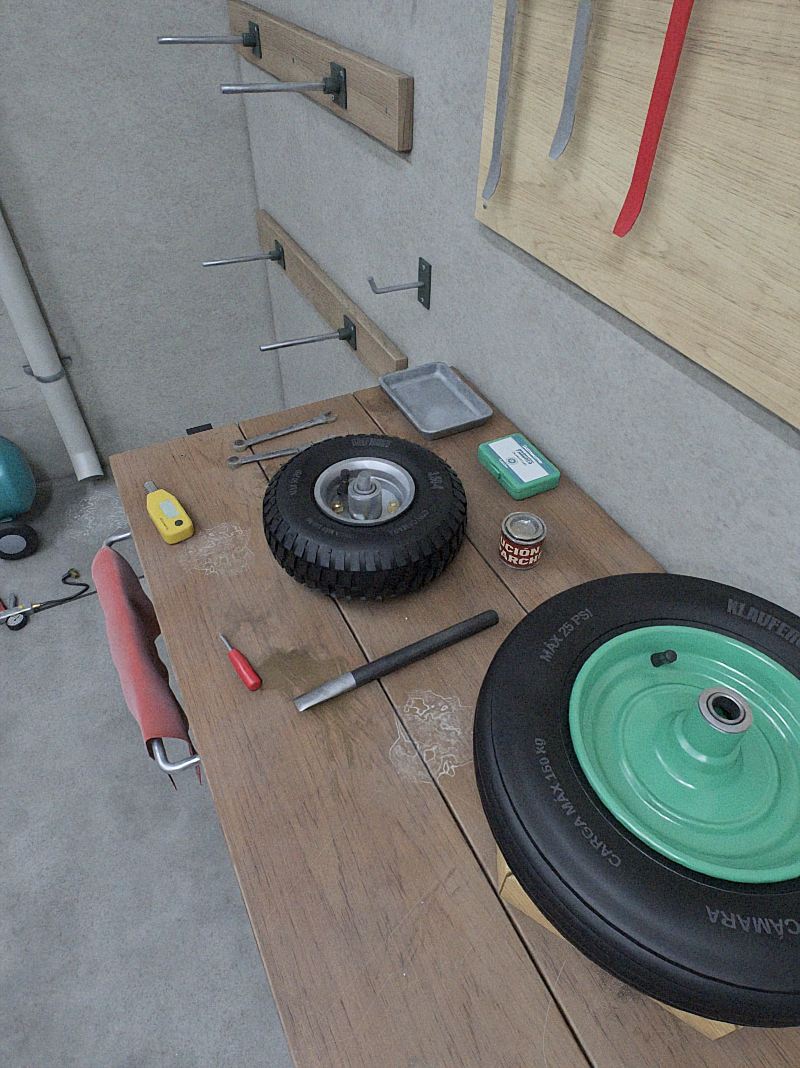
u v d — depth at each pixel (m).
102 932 1.295
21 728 1.598
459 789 0.638
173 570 0.831
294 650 0.748
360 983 0.526
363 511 0.793
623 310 0.749
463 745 0.670
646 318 0.722
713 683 0.609
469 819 0.618
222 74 1.727
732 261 0.608
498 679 0.569
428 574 0.752
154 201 1.845
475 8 0.843
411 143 1.078
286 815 0.618
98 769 1.528
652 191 0.663
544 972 0.533
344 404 1.093
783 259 0.564
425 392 1.114
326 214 1.512
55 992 1.225
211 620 0.777
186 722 0.860
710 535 0.763
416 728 0.683
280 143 1.638
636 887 0.449
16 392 2.006
